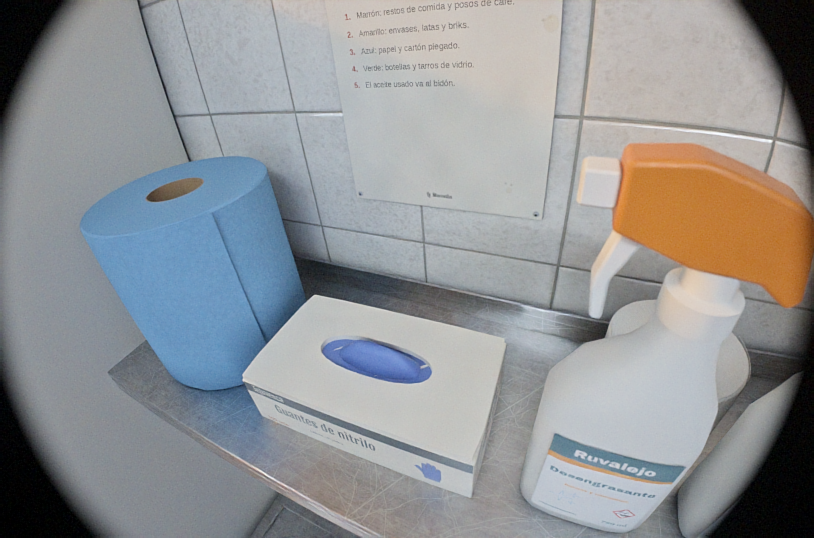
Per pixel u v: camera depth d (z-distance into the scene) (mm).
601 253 165
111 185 435
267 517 800
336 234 487
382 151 384
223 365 368
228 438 336
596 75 267
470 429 260
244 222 330
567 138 302
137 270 295
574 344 395
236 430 343
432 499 277
